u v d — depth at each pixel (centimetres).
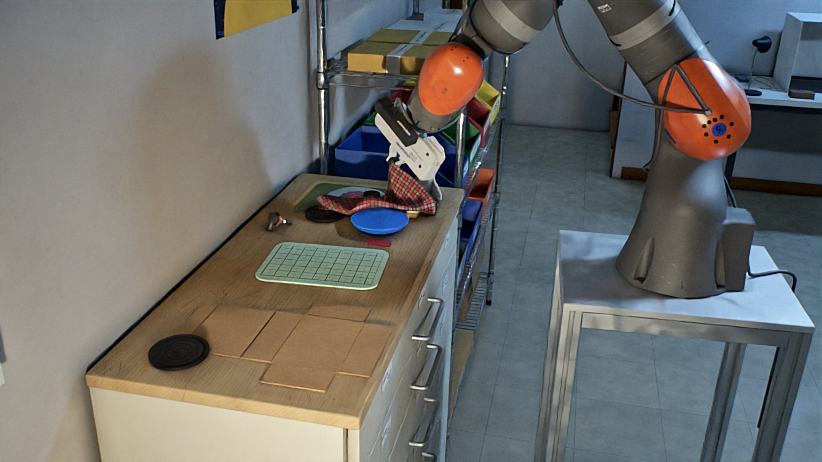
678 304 156.8
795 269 399.0
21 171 101.7
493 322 341.7
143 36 126.6
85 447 123.2
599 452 263.3
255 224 173.0
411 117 169.8
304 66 202.6
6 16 96.0
